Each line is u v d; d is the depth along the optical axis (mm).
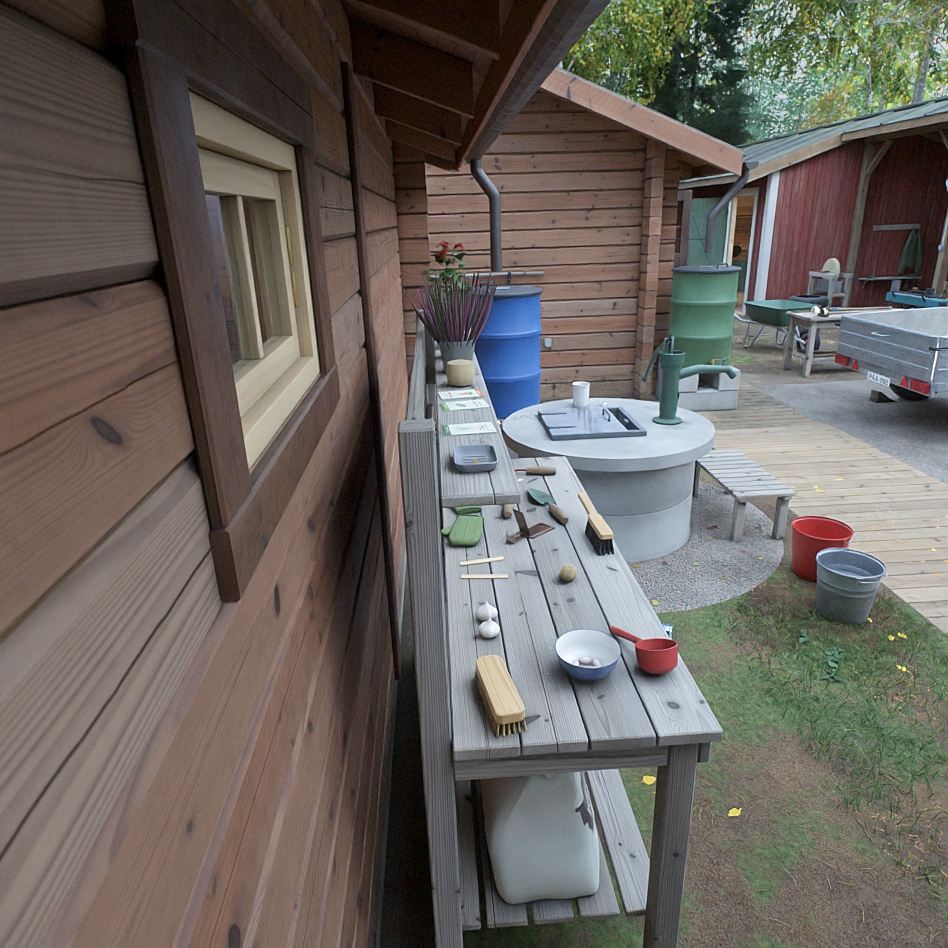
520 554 1983
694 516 4155
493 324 4703
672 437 3633
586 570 1881
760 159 11367
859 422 5850
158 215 548
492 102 2209
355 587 1644
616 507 3535
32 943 352
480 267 6432
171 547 557
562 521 2155
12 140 371
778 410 6293
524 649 1547
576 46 13724
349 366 1745
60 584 420
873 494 4389
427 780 1323
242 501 699
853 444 5314
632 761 1337
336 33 1831
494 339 4731
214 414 626
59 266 411
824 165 10723
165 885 513
